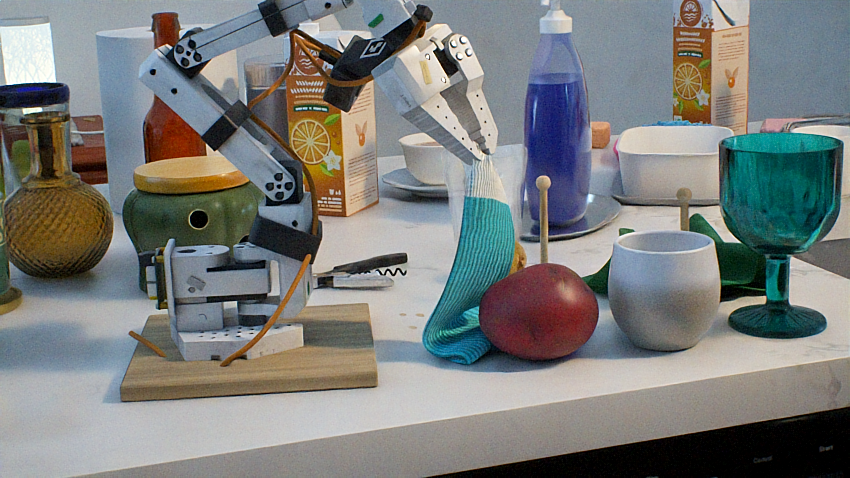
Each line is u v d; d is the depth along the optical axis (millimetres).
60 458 927
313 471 948
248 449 931
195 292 1088
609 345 1113
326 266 1385
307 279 1095
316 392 1032
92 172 2689
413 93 1033
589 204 1604
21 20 2708
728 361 1065
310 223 1103
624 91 3878
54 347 1162
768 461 1096
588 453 1045
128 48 1592
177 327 1096
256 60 1693
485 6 3704
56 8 3061
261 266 1092
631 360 1076
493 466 1024
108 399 1034
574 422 1003
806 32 4018
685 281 1065
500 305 1061
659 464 1066
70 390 1057
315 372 1037
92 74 3113
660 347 1091
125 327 1210
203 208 1264
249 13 1035
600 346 1111
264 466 937
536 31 3762
